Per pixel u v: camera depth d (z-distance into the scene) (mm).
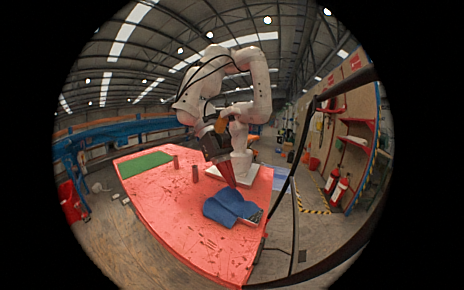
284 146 3068
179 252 133
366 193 399
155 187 320
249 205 254
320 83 1587
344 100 806
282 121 10654
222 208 250
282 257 429
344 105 801
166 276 265
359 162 520
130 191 263
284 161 2266
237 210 228
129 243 380
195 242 165
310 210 826
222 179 409
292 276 62
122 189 926
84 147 534
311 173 1662
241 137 406
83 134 505
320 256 282
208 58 244
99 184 729
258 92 276
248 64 255
